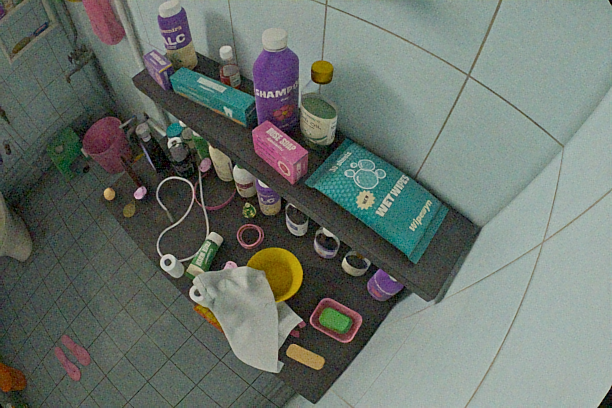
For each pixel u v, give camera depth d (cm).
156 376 141.3
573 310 12.5
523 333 16.6
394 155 51.2
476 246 44.1
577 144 23.6
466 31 27.7
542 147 30.1
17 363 128.8
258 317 77.0
